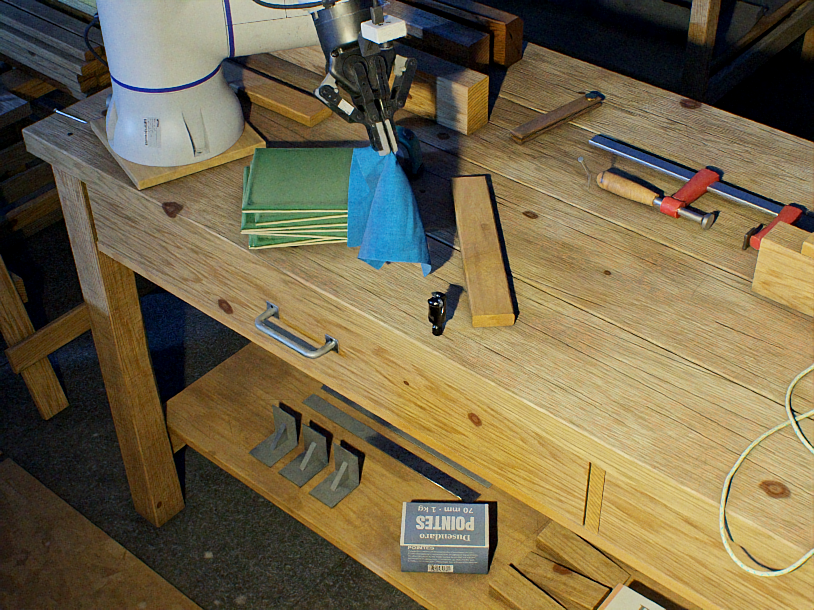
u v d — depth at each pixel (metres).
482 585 1.916
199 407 2.246
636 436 1.291
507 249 1.558
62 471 2.426
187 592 2.186
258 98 1.851
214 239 1.605
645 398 1.337
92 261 1.915
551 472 1.398
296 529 2.297
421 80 1.782
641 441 1.285
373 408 1.589
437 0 1.953
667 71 3.167
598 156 1.729
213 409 2.241
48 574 2.212
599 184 1.653
